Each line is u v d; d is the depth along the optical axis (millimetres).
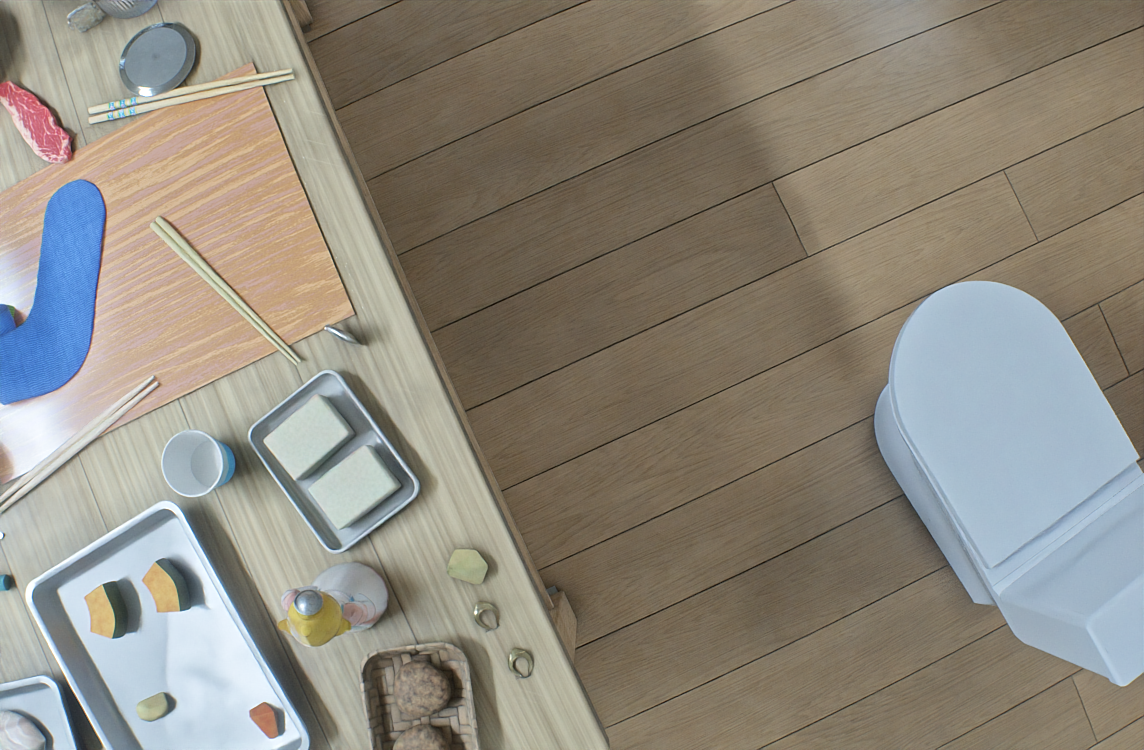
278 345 1085
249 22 1124
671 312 1960
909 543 1925
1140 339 1962
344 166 1110
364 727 1058
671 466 1935
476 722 1034
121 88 1117
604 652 1905
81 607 1063
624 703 1896
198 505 1077
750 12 2014
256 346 1089
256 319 1086
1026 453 1553
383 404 1088
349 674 1063
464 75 1998
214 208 1102
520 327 1956
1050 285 1970
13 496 1068
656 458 1936
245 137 1109
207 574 1068
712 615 1912
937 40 2012
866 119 1996
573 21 2009
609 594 1914
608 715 1894
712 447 1939
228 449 1071
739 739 1891
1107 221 1982
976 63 2009
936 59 2008
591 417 1942
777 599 1915
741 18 2012
